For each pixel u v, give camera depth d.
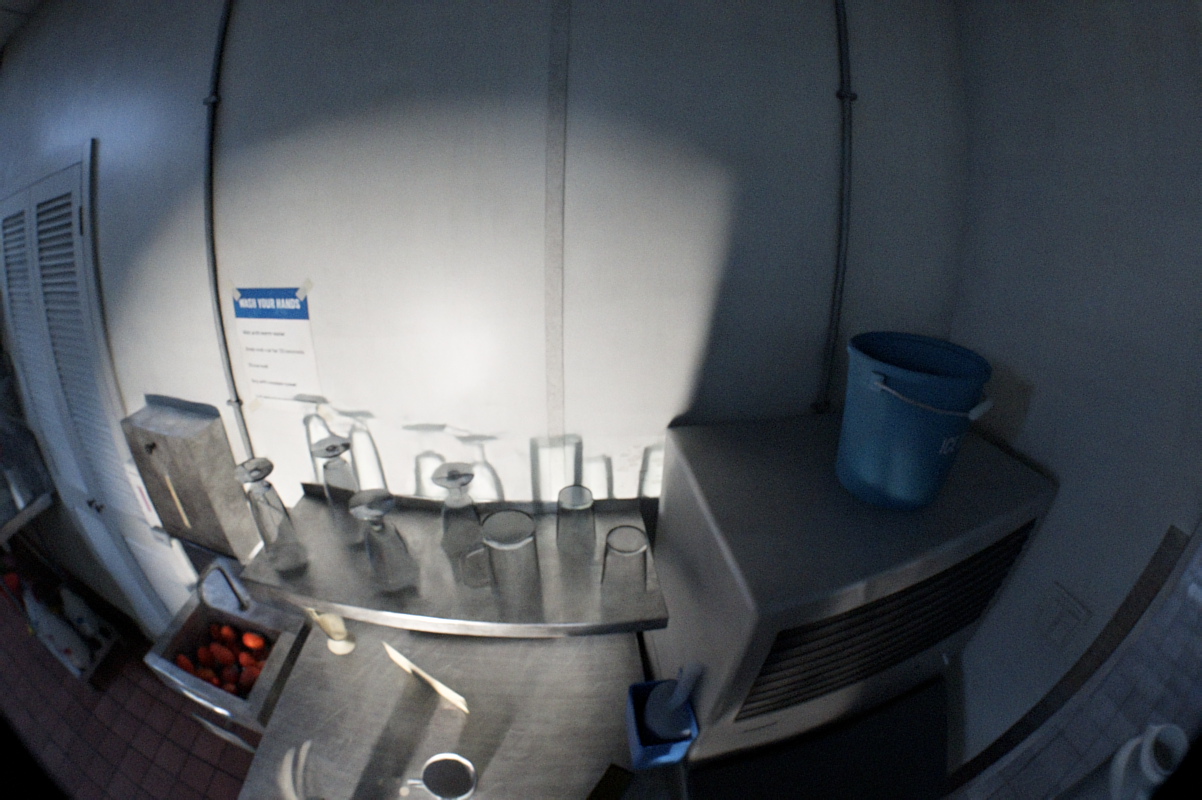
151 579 0.695
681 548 0.576
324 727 0.432
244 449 0.660
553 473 0.731
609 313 0.685
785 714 0.400
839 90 0.648
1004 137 0.588
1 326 0.444
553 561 0.619
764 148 0.657
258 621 0.654
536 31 0.581
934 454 0.404
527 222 0.642
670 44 0.607
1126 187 0.326
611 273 0.672
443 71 0.578
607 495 0.756
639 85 0.616
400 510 0.702
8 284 0.428
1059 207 0.479
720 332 0.712
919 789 0.302
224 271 0.590
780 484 0.530
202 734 0.511
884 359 0.576
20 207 0.405
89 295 0.521
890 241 0.717
